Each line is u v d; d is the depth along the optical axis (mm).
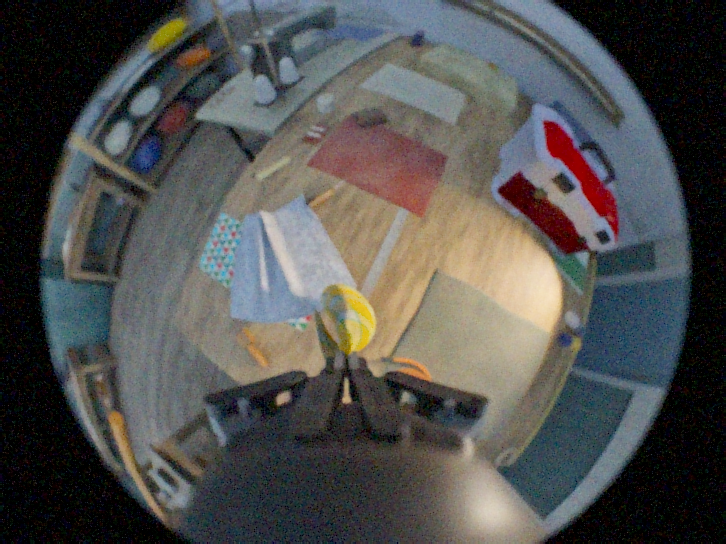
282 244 515
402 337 514
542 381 515
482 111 621
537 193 428
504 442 484
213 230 520
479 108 622
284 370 492
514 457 473
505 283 544
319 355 502
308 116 575
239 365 485
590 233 372
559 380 517
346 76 608
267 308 494
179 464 443
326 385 81
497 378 511
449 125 596
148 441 922
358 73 613
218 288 505
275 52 403
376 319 518
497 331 527
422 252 541
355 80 606
